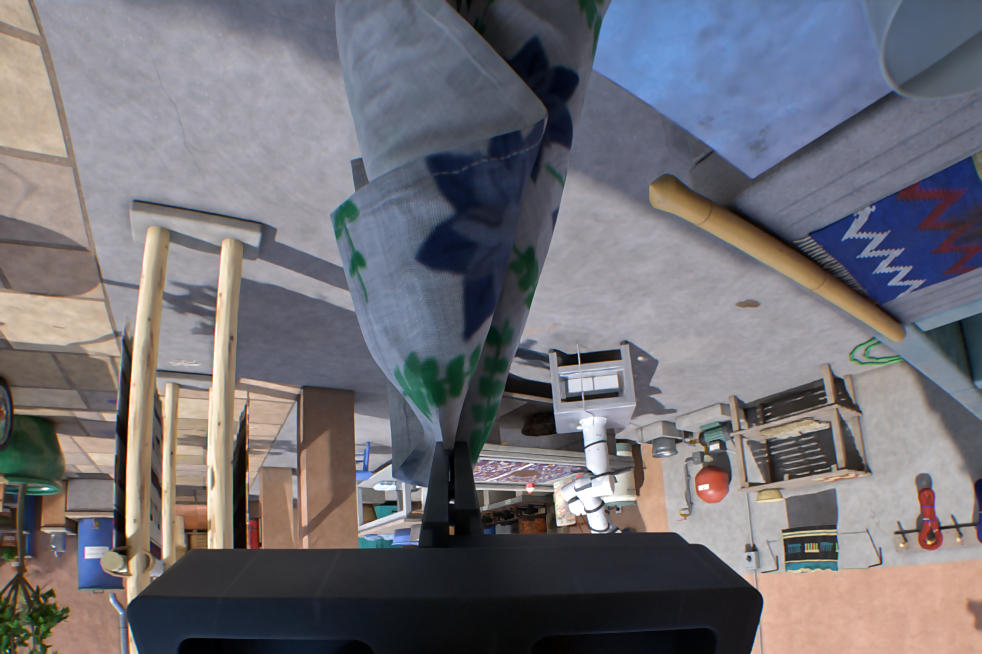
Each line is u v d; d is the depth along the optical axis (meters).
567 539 0.101
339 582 0.074
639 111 1.125
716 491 3.866
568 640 0.090
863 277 0.502
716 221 0.392
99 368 2.269
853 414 3.061
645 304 2.157
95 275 1.545
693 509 4.363
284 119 1.071
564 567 0.080
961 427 2.580
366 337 0.165
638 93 0.270
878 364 2.896
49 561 4.711
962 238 0.413
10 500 4.553
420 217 0.129
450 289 0.138
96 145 1.022
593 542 0.100
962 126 0.288
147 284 1.285
